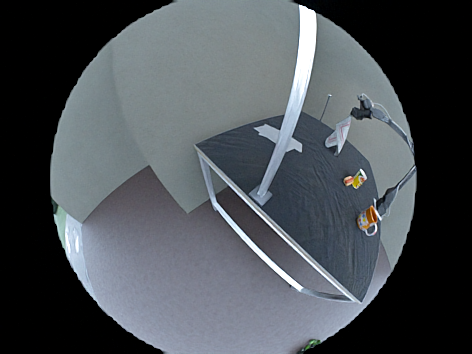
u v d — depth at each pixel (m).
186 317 0.410
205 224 1.110
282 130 0.174
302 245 0.255
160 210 1.159
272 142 0.575
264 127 0.674
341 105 0.860
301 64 0.077
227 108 0.668
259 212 0.345
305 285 0.636
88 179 0.676
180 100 0.436
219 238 1.025
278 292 0.644
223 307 0.557
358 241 0.208
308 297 0.519
